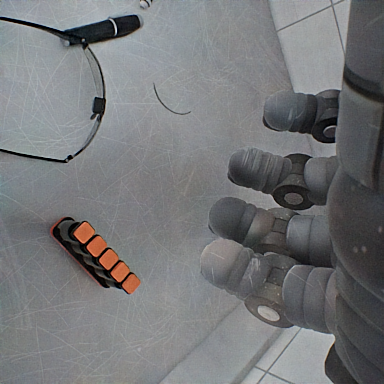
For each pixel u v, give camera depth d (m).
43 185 0.417
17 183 0.399
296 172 0.113
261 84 0.678
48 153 0.422
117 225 0.475
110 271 0.395
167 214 0.528
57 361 0.419
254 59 0.668
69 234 0.387
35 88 0.415
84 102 0.453
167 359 0.518
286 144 0.721
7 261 0.390
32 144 0.411
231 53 0.629
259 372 0.478
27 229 0.404
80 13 0.454
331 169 0.107
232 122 0.624
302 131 0.115
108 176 0.470
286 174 0.113
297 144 0.746
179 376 0.503
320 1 0.635
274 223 0.110
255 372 0.481
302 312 0.086
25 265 0.401
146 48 0.516
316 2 0.640
